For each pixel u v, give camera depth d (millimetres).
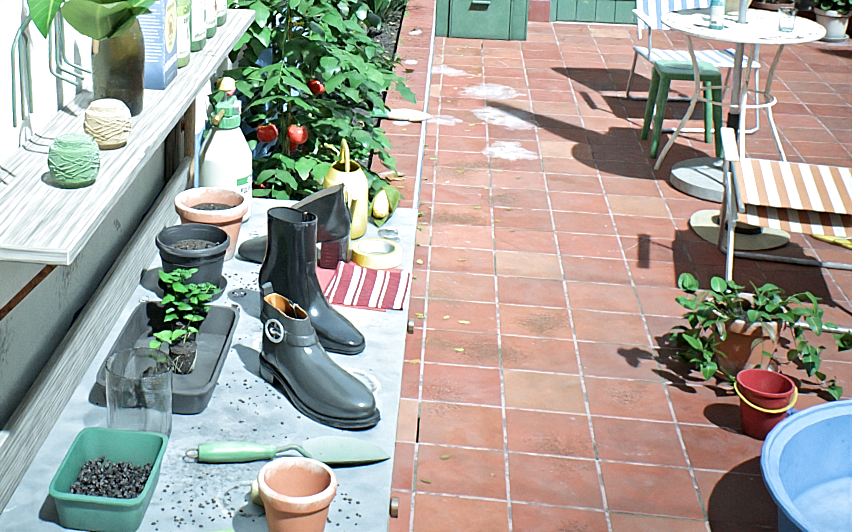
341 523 1850
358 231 2894
